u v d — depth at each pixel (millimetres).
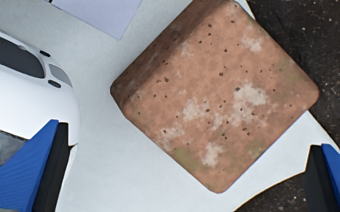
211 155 471
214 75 458
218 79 459
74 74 510
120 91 480
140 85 460
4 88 334
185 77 455
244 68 461
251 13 521
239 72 461
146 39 513
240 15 452
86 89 514
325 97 550
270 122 473
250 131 472
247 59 459
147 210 544
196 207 551
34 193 113
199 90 459
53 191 121
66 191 529
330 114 555
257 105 468
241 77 462
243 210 561
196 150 468
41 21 497
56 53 504
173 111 459
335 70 546
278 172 556
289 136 550
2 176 115
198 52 453
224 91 462
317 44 540
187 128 464
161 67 456
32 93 341
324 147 129
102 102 518
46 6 495
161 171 539
